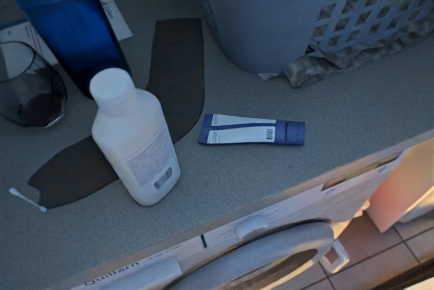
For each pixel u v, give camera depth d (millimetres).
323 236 711
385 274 1222
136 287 507
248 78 528
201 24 597
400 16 492
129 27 604
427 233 1292
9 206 431
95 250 397
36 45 585
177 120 486
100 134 301
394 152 481
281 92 510
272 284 959
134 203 426
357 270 1233
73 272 385
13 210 428
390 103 491
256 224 515
